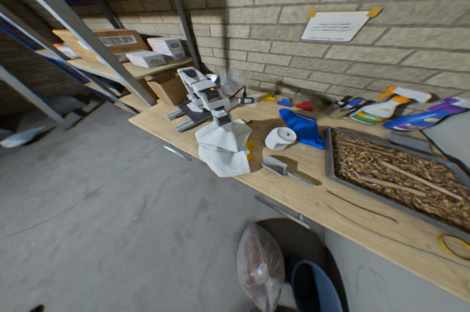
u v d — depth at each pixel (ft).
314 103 1.940
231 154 1.150
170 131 1.448
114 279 1.749
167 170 3.027
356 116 1.569
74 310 1.561
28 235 2.109
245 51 1.840
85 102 5.568
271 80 2.052
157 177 2.891
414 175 0.947
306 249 1.978
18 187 2.719
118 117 4.698
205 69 2.590
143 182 2.802
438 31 0.960
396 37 1.079
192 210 2.386
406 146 1.244
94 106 5.306
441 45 1.006
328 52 1.388
